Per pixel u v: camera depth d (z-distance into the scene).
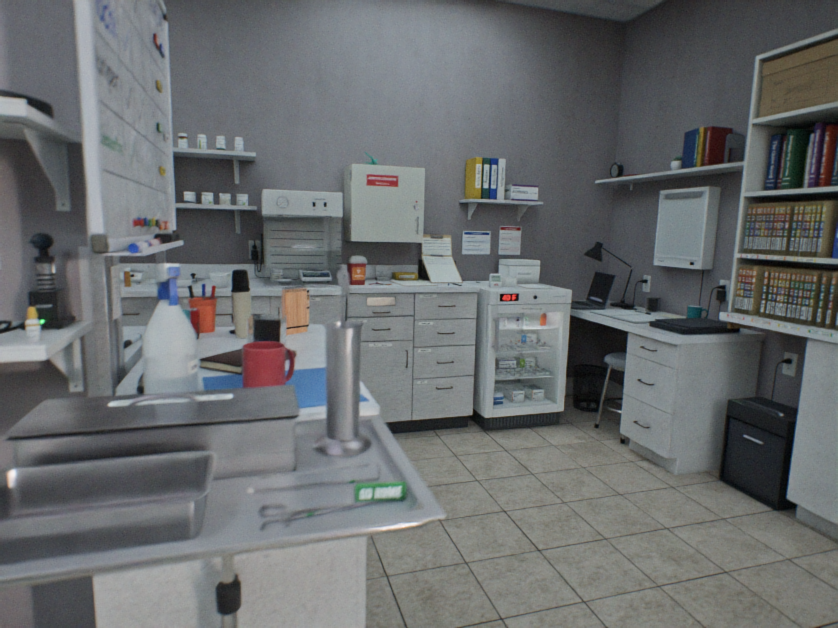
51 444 0.611
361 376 3.137
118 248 0.943
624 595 1.891
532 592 1.894
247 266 3.357
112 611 0.930
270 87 3.260
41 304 1.007
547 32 3.731
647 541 2.228
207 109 3.177
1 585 0.462
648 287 3.725
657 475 2.844
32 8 1.006
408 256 3.674
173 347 0.918
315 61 3.314
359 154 3.476
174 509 0.528
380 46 3.415
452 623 1.735
